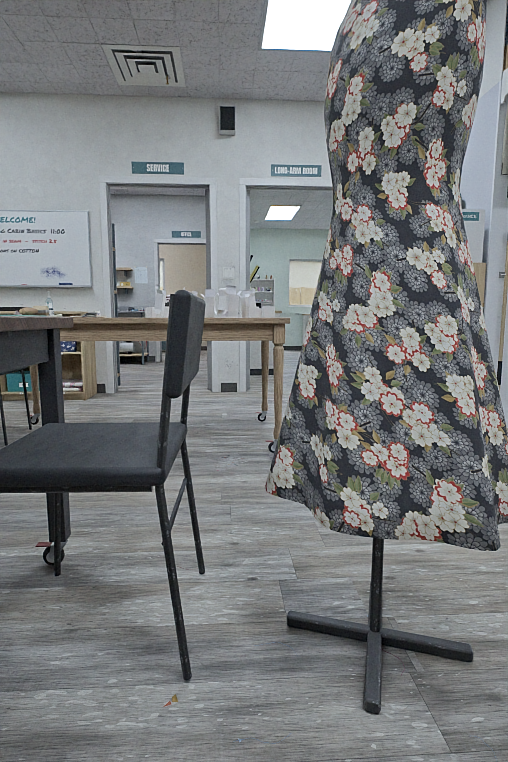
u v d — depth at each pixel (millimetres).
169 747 794
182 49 3483
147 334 2401
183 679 944
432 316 779
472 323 817
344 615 1148
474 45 753
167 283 10458
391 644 1032
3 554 1445
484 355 827
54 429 1179
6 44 3421
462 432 753
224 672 963
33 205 4287
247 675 955
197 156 4315
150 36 3323
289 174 4382
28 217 4285
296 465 929
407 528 767
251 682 936
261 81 3951
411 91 767
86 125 4222
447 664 985
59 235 4323
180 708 874
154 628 1099
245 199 4393
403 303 795
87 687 924
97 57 3589
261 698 897
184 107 4251
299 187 4427
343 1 2944
